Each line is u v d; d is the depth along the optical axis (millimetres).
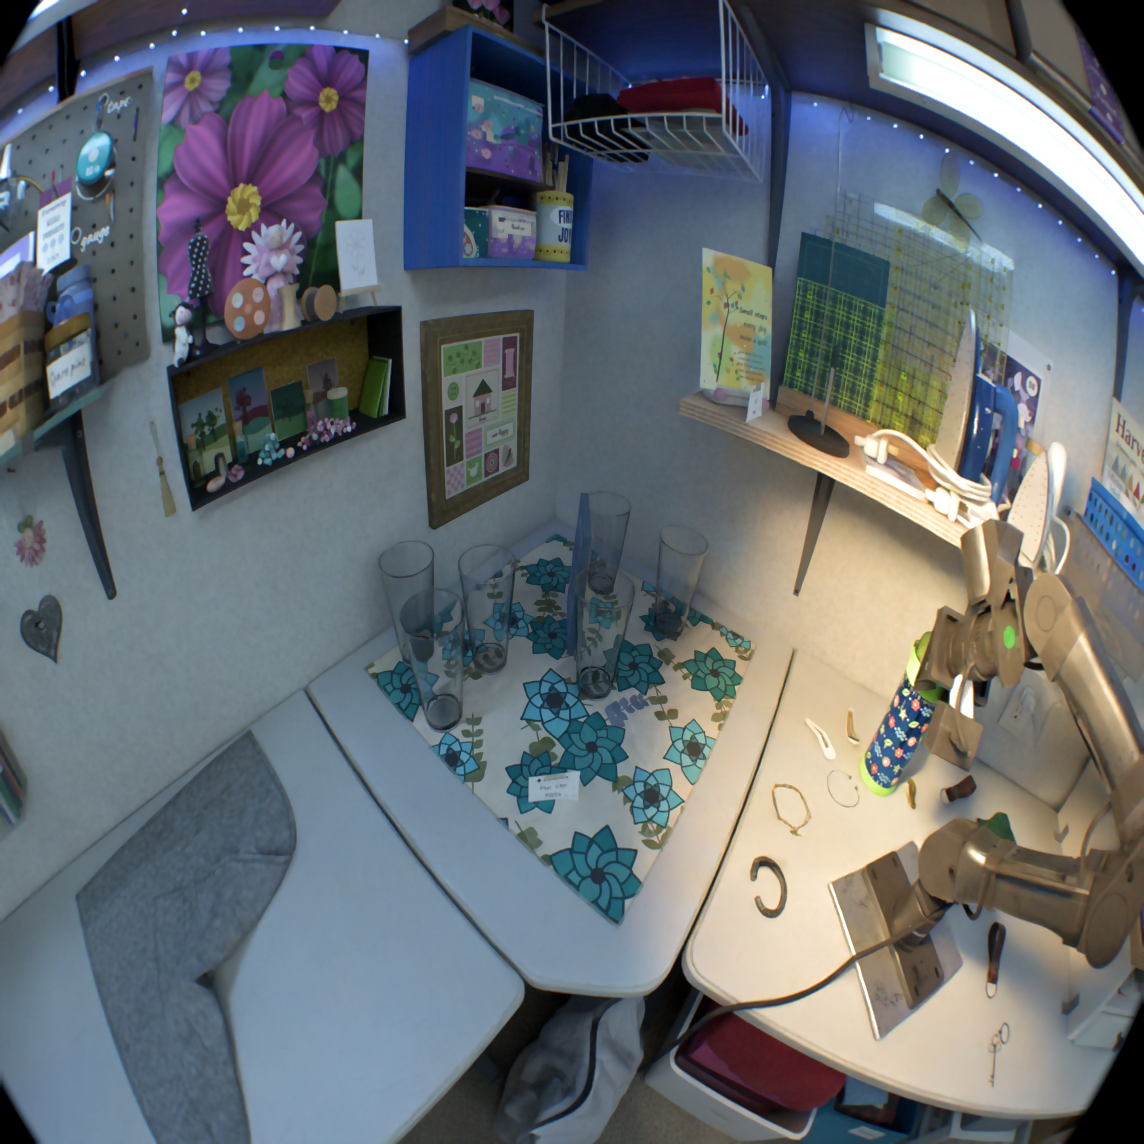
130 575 355
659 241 708
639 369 830
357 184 442
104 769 340
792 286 583
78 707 299
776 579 771
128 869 317
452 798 523
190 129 235
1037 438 336
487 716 627
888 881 388
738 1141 571
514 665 709
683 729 624
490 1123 645
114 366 265
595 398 921
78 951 191
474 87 417
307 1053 265
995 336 335
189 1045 198
